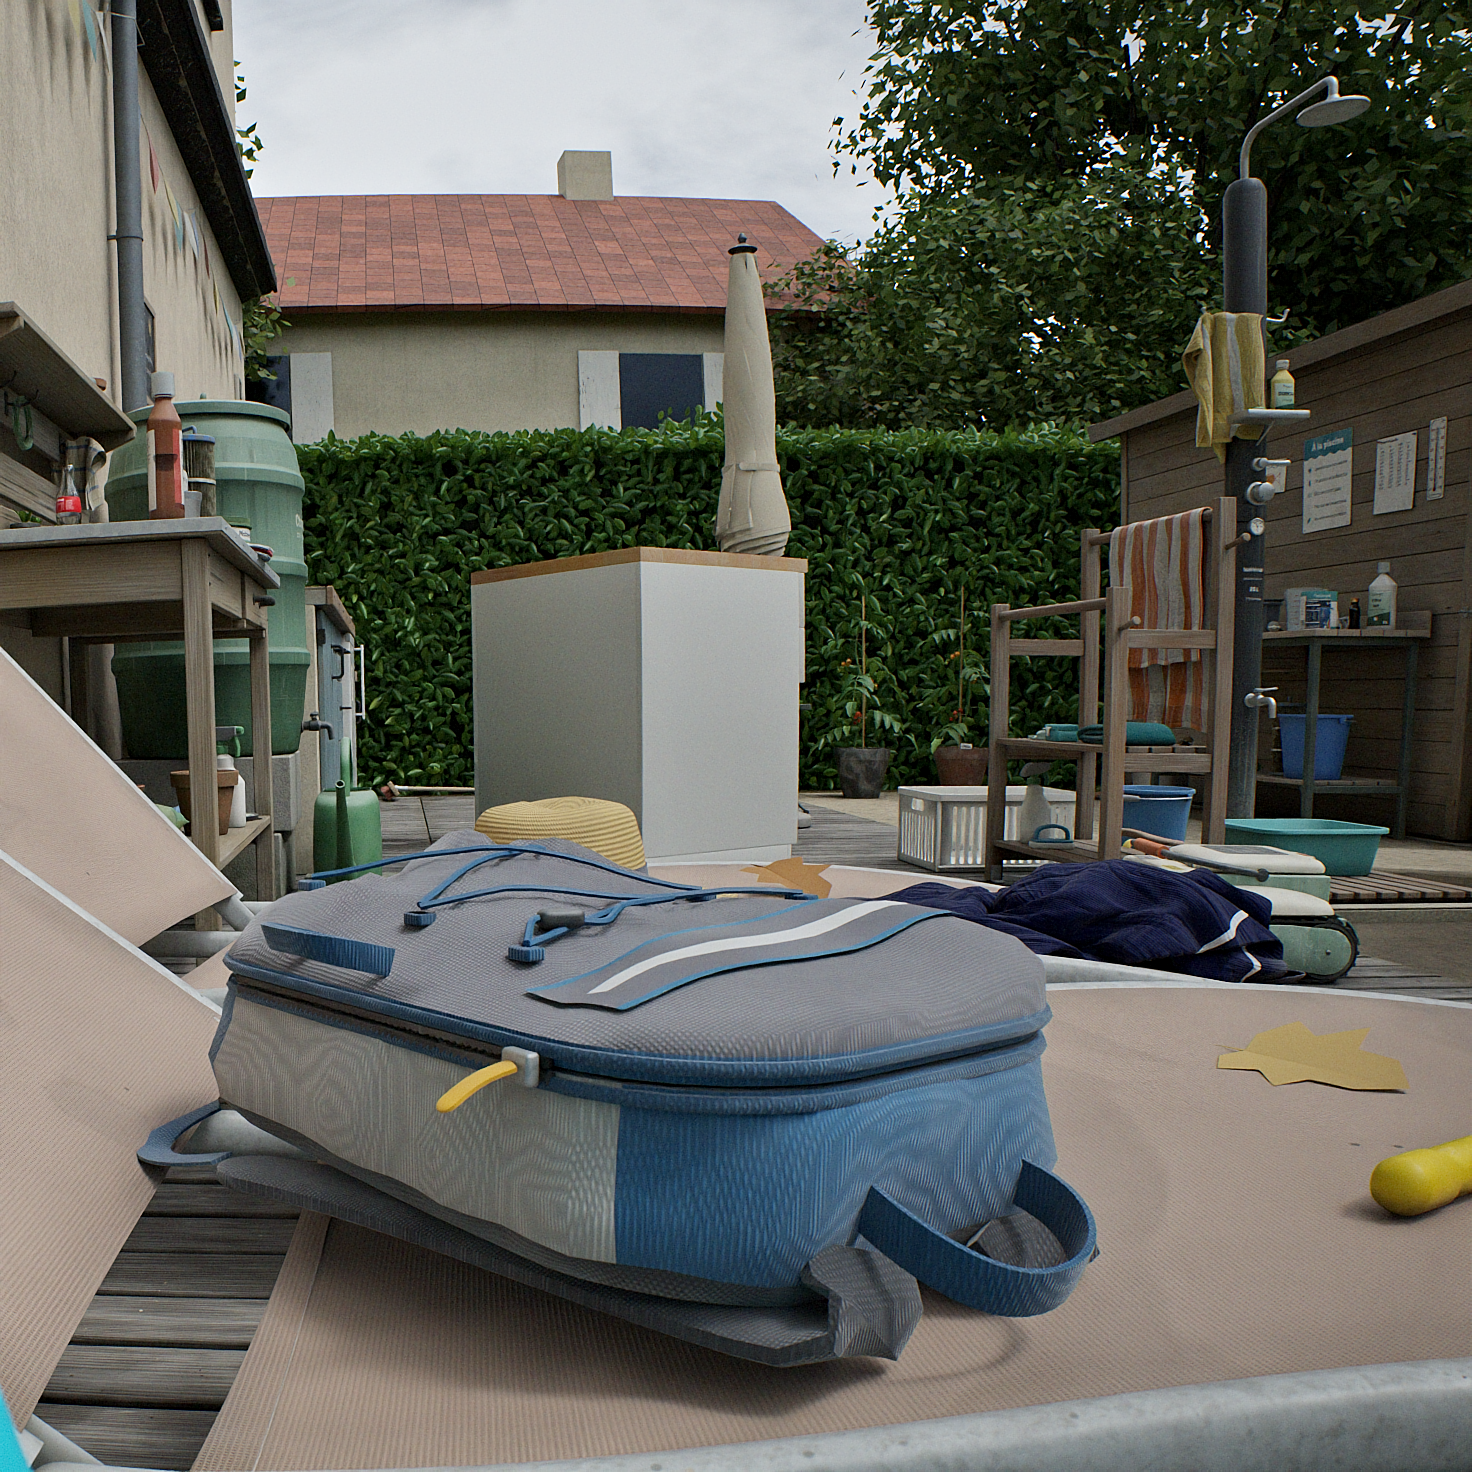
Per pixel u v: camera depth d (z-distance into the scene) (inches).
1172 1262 17.81
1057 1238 16.87
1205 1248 18.03
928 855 153.18
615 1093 16.86
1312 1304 15.73
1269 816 209.70
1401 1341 14.27
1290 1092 24.11
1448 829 167.03
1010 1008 17.67
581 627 139.90
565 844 27.36
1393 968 90.07
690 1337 16.72
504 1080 18.10
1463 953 95.53
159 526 87.07
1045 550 277.89
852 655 288.03
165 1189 58.73
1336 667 190.40
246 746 137.81
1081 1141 23.06
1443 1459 13.05
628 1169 16.96
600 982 19.07
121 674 140.53
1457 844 165.29
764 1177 16.12
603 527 292.06
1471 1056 26.35
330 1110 22.18
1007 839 148.90
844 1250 16.44
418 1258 23.70
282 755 140.40
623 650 134.31
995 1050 17.80
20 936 33.40
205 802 90.65
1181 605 117.26
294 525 138.29
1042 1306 15.43
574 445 287.09
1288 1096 23.88
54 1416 39.38
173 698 136.27
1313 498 193.00
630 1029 17.03
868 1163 16.32
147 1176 25.83
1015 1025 17.57
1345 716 174.55
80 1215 23.14
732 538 203.19
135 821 63.04
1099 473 273.21
